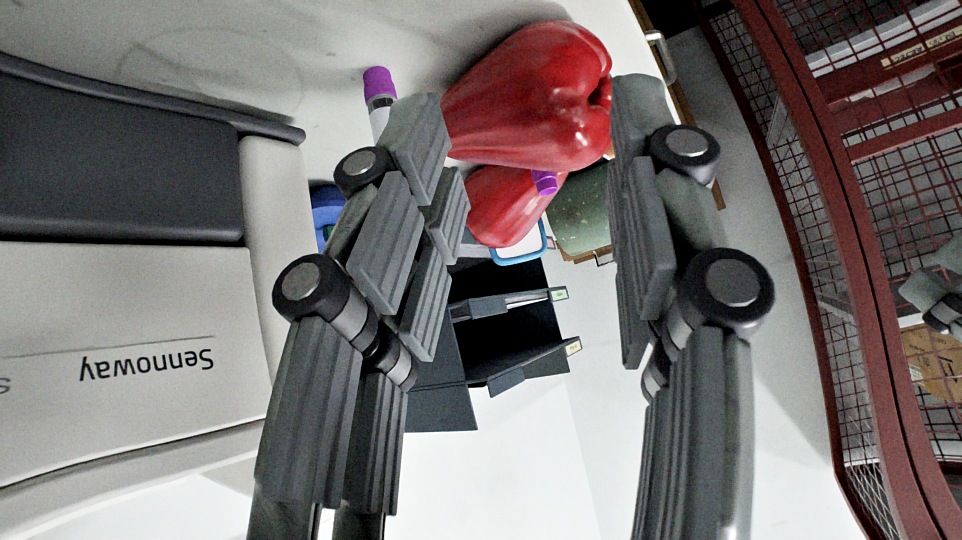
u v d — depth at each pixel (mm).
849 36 815
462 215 134
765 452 974
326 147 204
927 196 736
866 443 808
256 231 139
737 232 1036
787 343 956
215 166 125
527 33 131
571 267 1335
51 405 72
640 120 81
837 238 492
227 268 124
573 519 1150
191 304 111
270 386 126
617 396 1244
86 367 81
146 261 102
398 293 87
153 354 97
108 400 83
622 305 96
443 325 416
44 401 71
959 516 394
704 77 1067
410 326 96
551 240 615
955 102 398
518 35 134
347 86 160
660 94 87
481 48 158
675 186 69
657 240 63
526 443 1064
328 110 173
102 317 88
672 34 1104
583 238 331
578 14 147
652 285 65
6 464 64
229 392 113
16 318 71
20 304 72
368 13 124
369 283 77
